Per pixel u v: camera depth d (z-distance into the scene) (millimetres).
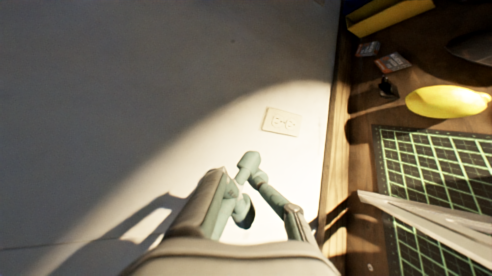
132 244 166
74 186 159
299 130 324
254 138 274
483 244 125
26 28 175
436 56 319
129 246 165
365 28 481
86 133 174
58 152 160
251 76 311
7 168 142
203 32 287
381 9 496
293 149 309
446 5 356
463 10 324
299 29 446
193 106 239
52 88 171
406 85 336
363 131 357
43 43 178
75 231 151
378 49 439
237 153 251
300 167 304
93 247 153
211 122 245
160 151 202
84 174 164
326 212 278
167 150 206
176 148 212
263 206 247
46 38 181
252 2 380
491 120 223
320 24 517
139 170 187
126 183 178
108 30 214
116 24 221
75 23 198
